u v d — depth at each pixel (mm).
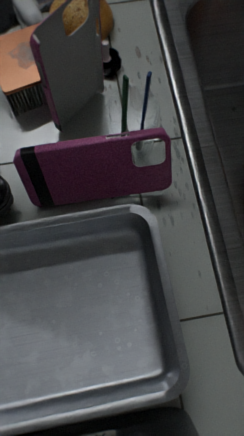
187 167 430
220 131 656
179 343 332
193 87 455
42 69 325
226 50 599
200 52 592
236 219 413
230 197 420
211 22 540
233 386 370
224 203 417
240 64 637
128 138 350
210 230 407
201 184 421
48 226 357
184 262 401
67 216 360
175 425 325
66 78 380
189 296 392
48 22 304
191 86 456
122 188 397
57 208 414
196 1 493
